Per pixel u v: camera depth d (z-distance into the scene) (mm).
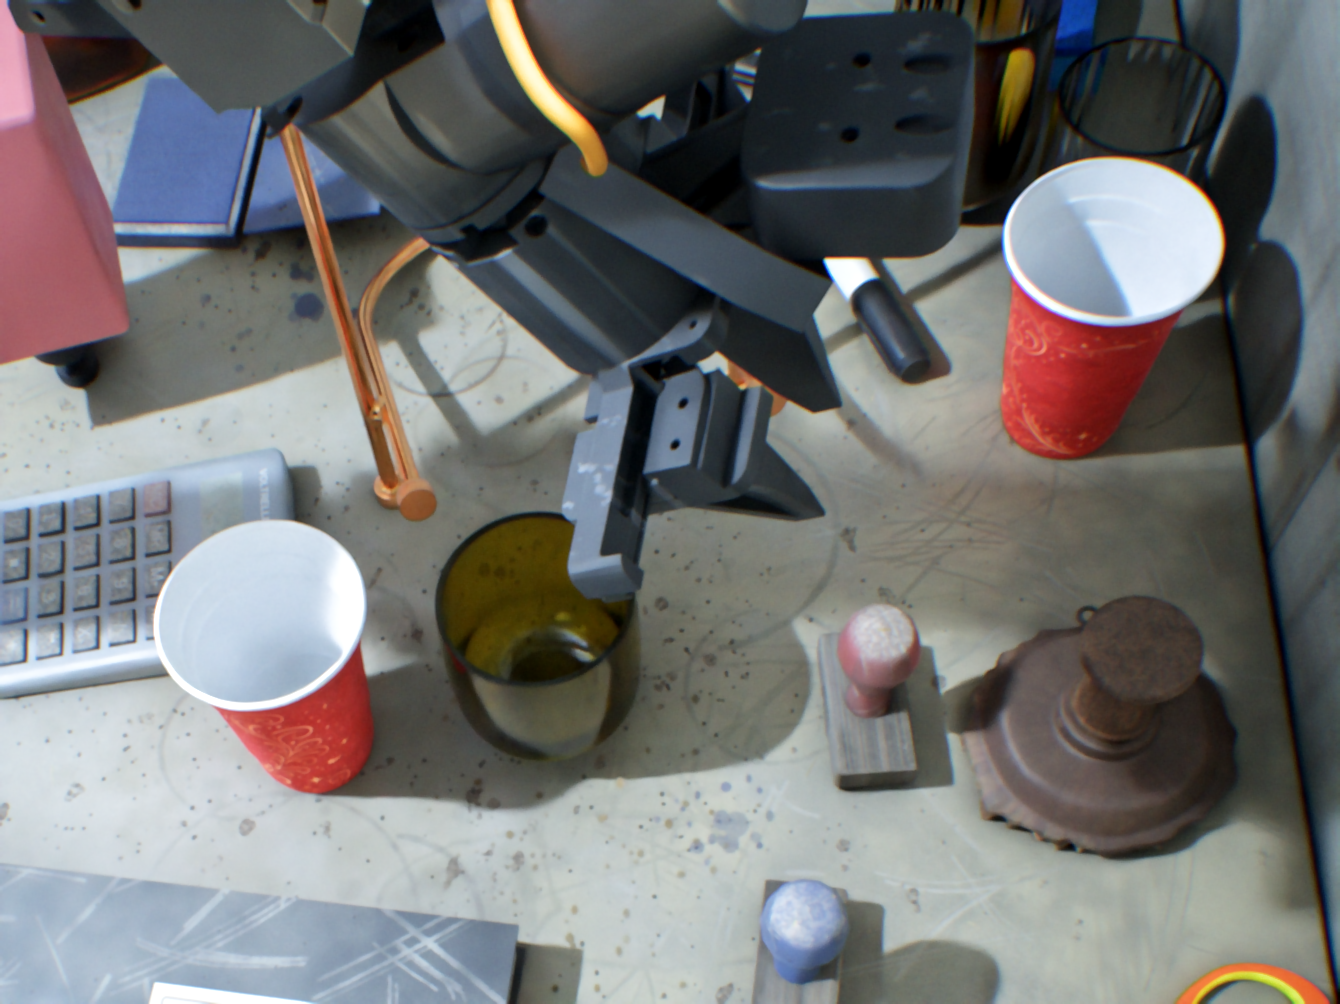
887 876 641
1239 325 719
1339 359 609
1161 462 702
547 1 317
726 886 648
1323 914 621
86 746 712
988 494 706
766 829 656
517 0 320
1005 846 640
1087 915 625
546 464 742
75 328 719
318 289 801
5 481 777
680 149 378
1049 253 667
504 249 387
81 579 727
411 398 767
